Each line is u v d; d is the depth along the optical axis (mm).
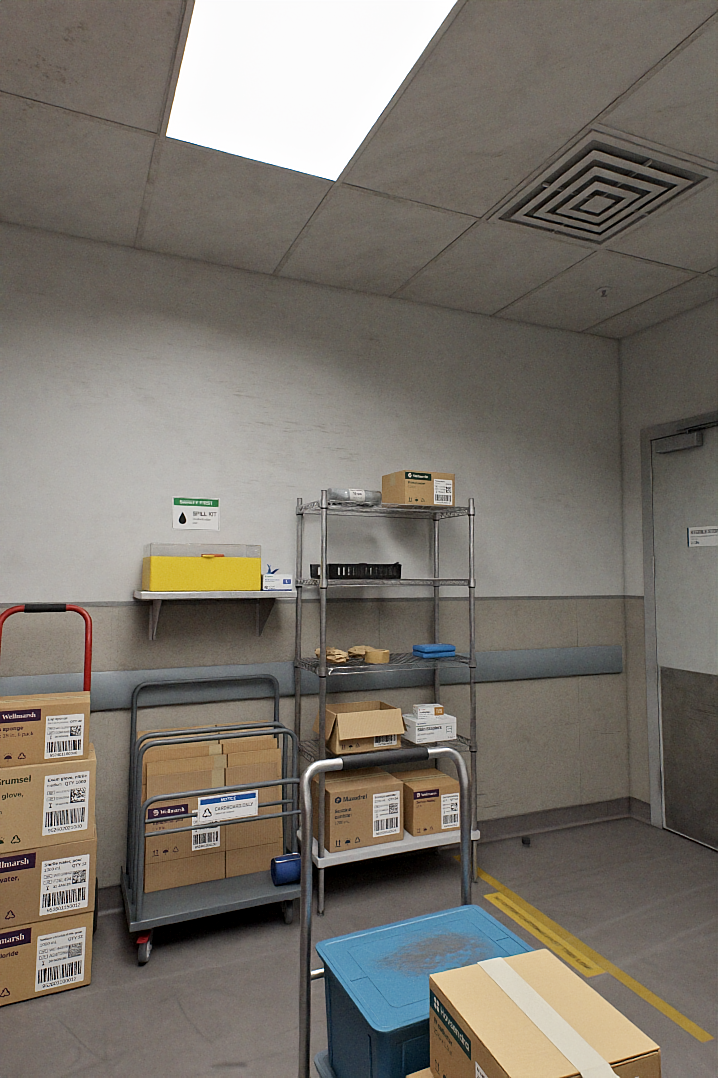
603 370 3959
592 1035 1008
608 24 1746
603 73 1911
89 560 2770
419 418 3440
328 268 3096
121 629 2803
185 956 2411
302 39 1783
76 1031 2030
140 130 2149
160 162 2318
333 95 1985
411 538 3380
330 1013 1345
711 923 2663
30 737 2228
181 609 2905
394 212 2621
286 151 2242
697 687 3449
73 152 2271
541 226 2724
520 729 3574
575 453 3839
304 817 1449
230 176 2393
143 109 2060
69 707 2276
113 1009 2127
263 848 2740
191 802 2663
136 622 2828
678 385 3622
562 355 3842
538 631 3660
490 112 2064
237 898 2500
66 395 2772
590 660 3765
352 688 3180
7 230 2723
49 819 2221
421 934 1434
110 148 2247
